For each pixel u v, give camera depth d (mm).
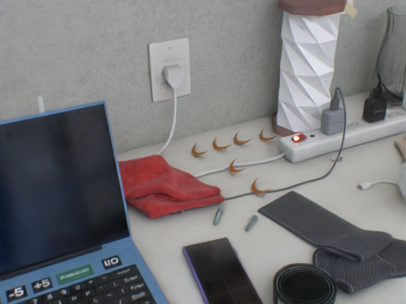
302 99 1148
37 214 835
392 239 886
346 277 811
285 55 1143
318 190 1030
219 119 1239
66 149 836
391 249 887
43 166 827
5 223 820
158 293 801
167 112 1173
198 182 1043
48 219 843
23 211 827
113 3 1021
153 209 953
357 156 1125
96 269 845
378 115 1160
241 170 1056
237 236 925
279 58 1232
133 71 1098
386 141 1172
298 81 1127
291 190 1031
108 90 1094
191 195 982
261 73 1230
